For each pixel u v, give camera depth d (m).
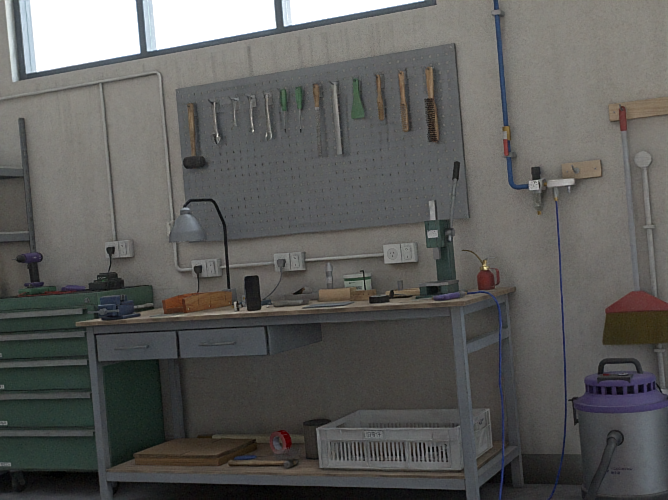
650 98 4.286
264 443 4.982
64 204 5.572
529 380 4.549
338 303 4.330
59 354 5.042
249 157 5.087
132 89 5.357
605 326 4.337
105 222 5.465
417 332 4.758
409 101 4.705
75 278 5.563
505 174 4.554
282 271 5.001
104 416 4.716
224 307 4.854
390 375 4.824
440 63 4.636
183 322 4.487
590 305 4.424
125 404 5.086
